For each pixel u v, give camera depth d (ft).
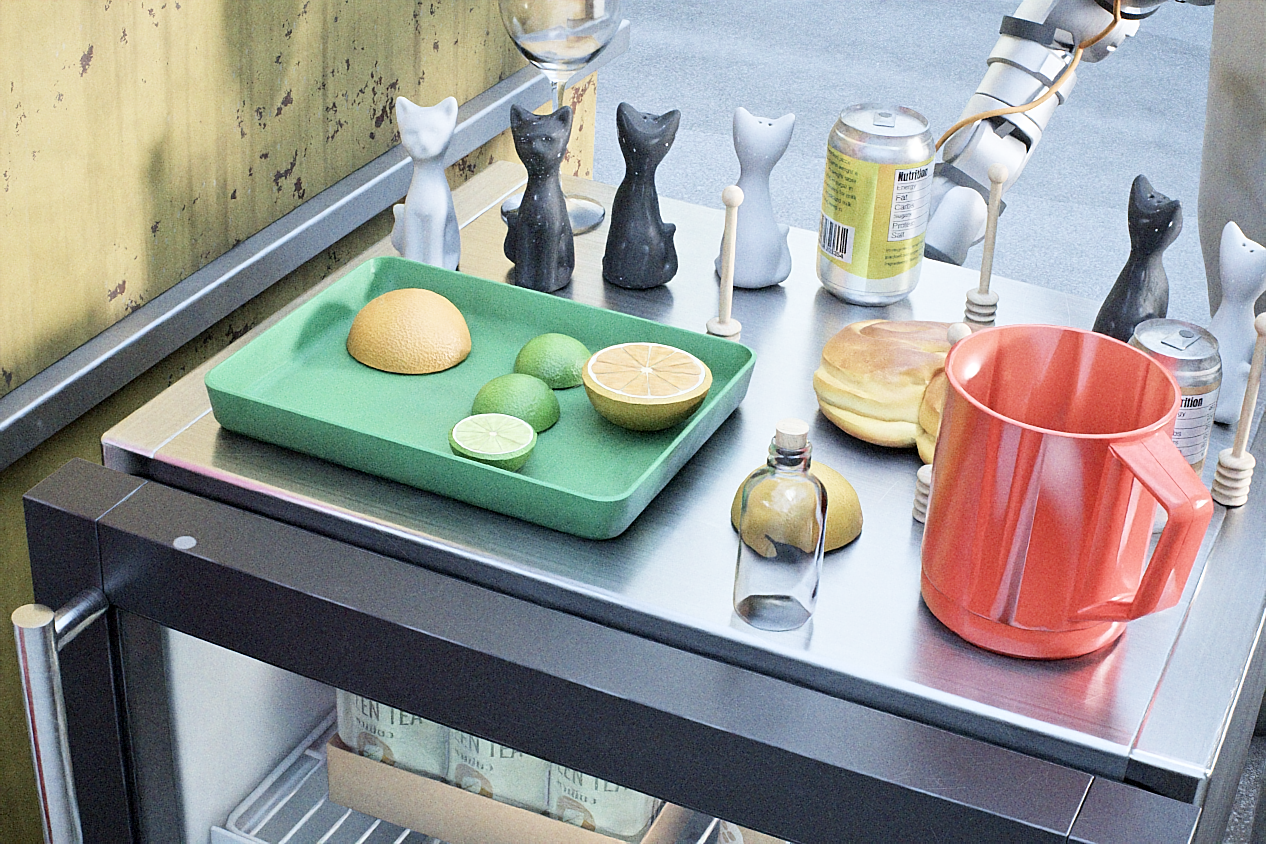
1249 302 3.723
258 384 3.684
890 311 4.137
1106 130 13.357
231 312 4.593
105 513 3.349
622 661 3.073
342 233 4.835
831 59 14.229
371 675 3.201
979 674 3.067
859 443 3.660
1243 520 3.497
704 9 15.059
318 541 3.312
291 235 4.629
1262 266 3.650
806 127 13.028
